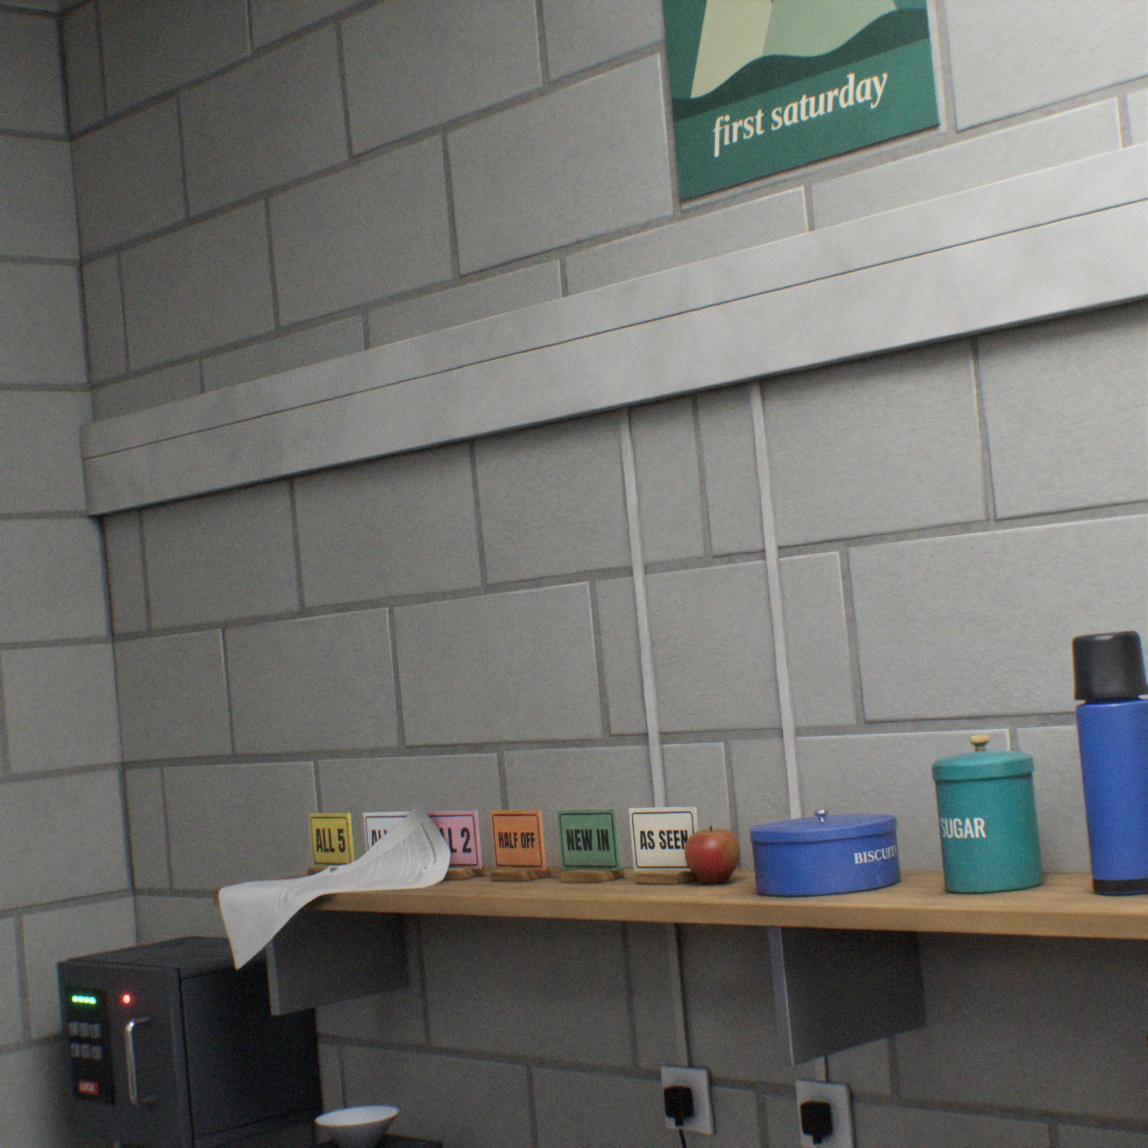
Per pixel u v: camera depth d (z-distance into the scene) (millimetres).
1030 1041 2519
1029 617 2497
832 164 2680
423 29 3231
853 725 2693
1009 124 2492
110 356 3889
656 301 2863
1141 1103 2416
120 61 3828
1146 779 2231
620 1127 3019
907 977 2609
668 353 2851
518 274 3103
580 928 3063
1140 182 2335
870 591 2662
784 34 2720
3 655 3778
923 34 2566
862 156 2646
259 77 3533
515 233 3101
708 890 2617
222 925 3707
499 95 3115
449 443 3219
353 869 3196
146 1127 3408
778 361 2714
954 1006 2596
